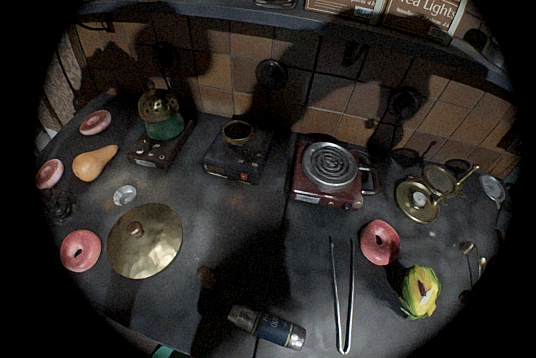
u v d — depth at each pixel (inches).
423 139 22.12
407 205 19.60
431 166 18.07
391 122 21.51
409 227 18.26
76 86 28.28
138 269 11.45
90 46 21.67
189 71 21.91
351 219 18.38
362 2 11.36
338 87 20.03
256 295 13.84
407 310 12.46
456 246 17.18
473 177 23.16
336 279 14.98
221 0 12.47
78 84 27.88
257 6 12.02
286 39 17.74
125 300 12.41
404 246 17.02
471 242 16.27
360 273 15.37
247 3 12.35
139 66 22.62
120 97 26.70
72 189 17.20
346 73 18.82
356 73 18.61
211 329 12.15
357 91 19.83
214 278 13.61
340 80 19.49
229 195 18.82
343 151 20.41
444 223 18.74
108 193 17.53
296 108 22.73
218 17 12.11
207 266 14.76
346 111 21.69
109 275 13.26
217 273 14.52
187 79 22.72
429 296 13.03
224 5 11.67
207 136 23.40
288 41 17.83
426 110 19.67
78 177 16.96
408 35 11.63
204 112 26.05
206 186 19.20
